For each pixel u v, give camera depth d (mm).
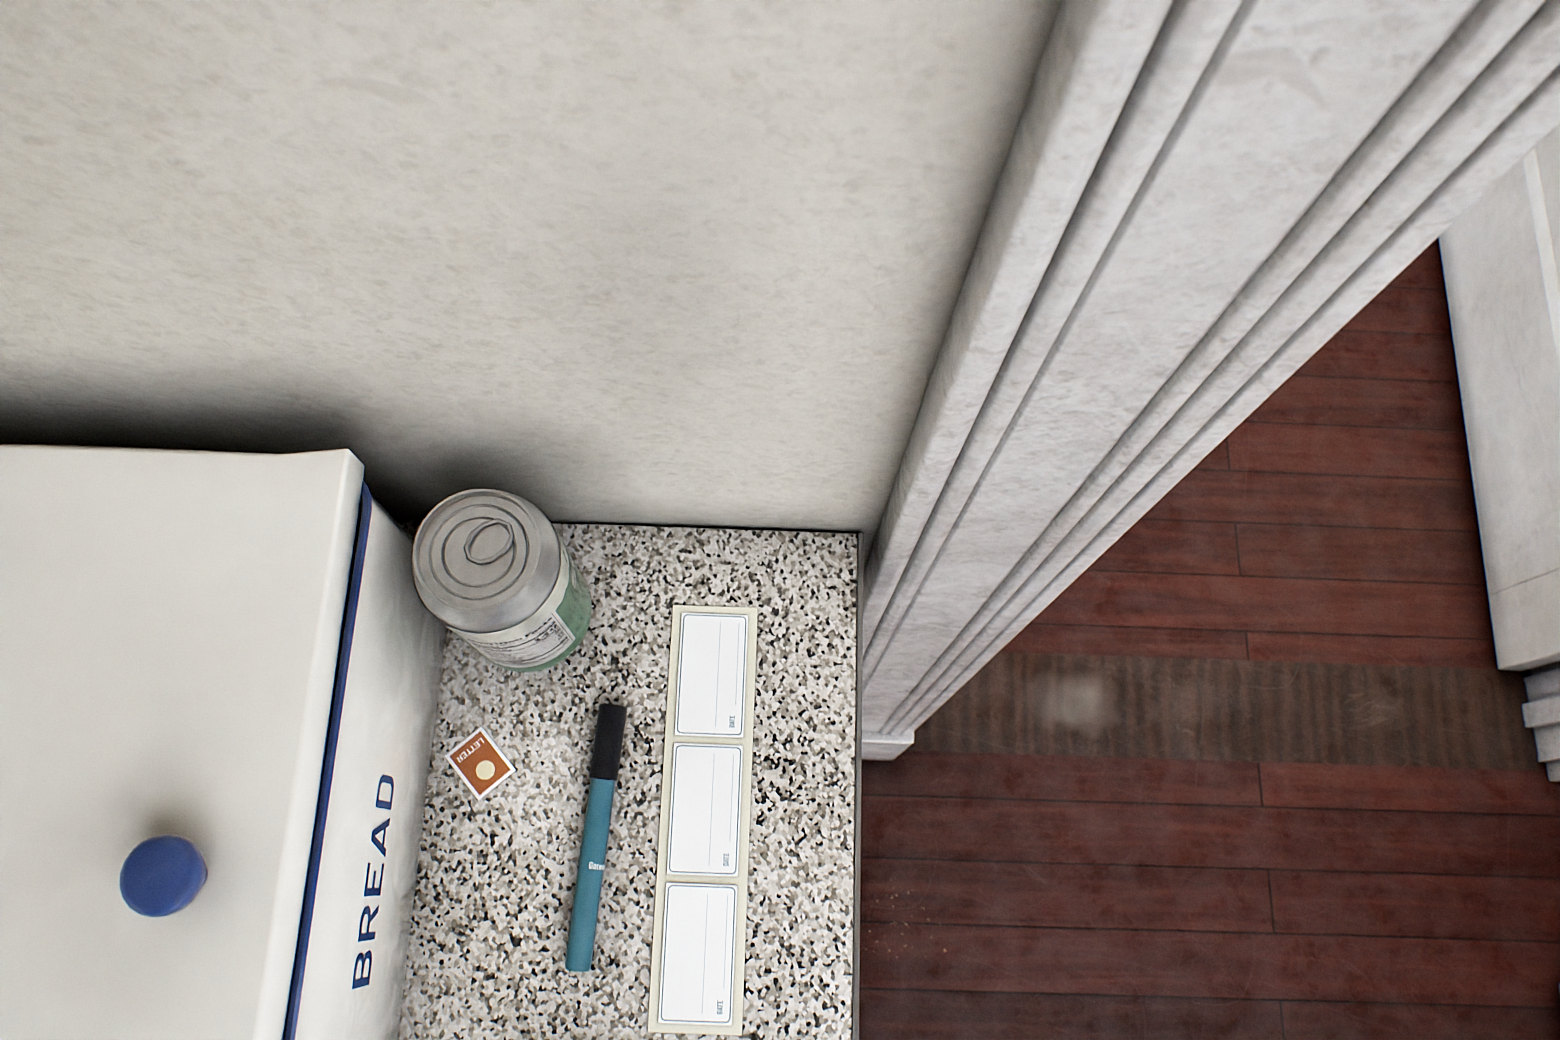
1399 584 1538
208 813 384
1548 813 1446
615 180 297
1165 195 270
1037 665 1493
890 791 1443
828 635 568
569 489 541
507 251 333
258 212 316
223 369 419
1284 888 1413
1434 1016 1368
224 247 335
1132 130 243
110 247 336
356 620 436
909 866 1415
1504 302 1528
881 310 361
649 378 417
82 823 383
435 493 553
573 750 549
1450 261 1662
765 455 489
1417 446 1603
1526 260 1487
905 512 497
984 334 333
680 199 305
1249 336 335
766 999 515
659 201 306
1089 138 243
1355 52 222
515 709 555
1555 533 1397
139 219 321
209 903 375
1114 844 1427
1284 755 1462
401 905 503
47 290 363
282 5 238
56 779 387
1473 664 1505
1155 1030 1359
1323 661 1504
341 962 431
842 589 576
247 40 249
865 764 1453
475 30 244
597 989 516
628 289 353
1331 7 211
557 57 252
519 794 542
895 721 1154
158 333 392
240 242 332
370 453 501
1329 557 1549
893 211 307
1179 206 275
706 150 283
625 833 537
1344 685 1489
